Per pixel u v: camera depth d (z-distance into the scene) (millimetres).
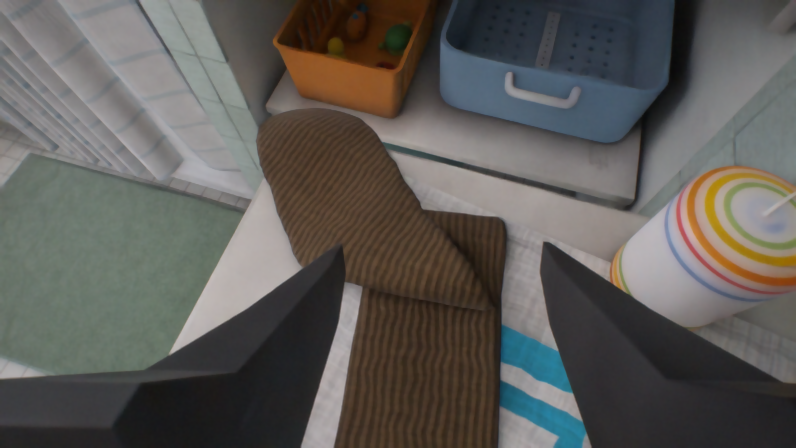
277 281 231
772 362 207
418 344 206
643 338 78
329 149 262
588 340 93
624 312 86
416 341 207
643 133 799
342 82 752
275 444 89
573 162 759
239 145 927
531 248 235
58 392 54
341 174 253
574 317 99
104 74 830
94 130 928
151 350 1039
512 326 217
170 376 64
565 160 761
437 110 816
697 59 653
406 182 255
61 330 1065
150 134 978
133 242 1165
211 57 700
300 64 744
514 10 882
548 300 116
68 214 1207
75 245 1165
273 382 87
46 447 52
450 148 777
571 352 103
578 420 198
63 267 1138
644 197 709
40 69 787
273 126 275
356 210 235
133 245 1161
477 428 193
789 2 416
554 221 244
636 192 751
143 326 1065
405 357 203
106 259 1145
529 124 764
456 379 201
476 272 220
